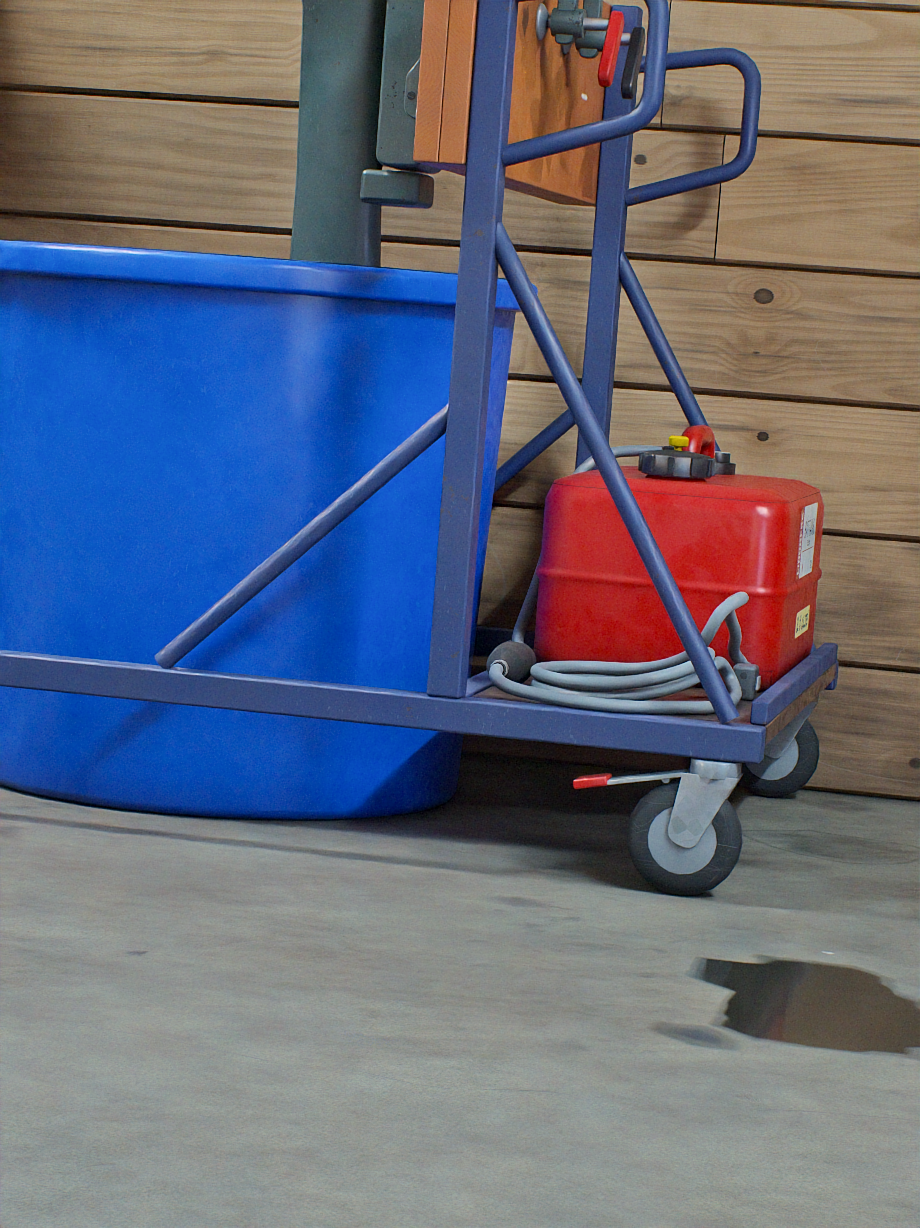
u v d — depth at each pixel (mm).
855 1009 2294
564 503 2974
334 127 3049
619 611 2969
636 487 2966
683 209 3406
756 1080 2054
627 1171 1806
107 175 3541
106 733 2935
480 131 2696
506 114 2703
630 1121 1922
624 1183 1780
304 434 2895
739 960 2451
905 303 3362
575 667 2902
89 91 3542
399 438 2942
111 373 2894
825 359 3384
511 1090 1977
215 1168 1747
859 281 3371
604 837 3002
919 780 3396
